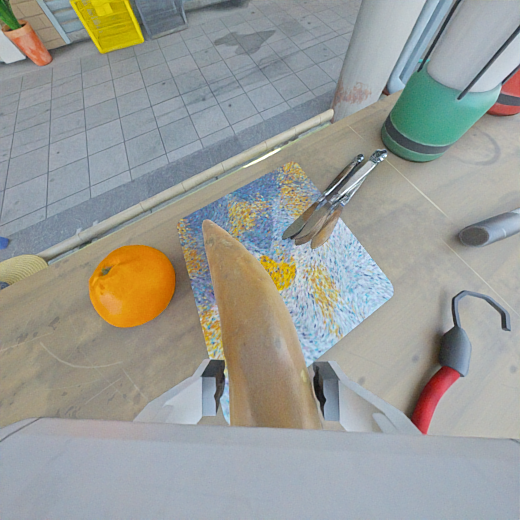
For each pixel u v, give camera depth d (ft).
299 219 0.523
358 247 0.484
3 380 0.397
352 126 0.722
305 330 0.402
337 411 0.232
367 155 0.643
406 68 3.613
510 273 0.434
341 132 0.709
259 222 0.539
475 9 0.383
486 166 0.588
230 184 0.620
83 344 0.420
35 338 0.432
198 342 0.408
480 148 0.626
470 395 0.340
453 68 0.442
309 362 0.375
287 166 0.637
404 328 0.396
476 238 0.438
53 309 0.461
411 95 0.529
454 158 0.612
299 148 0.682
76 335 0.430
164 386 0.375
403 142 0.588
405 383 0.354
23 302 0.474
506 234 0.419
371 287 0.435
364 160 0.633
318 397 0.266
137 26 5.026
